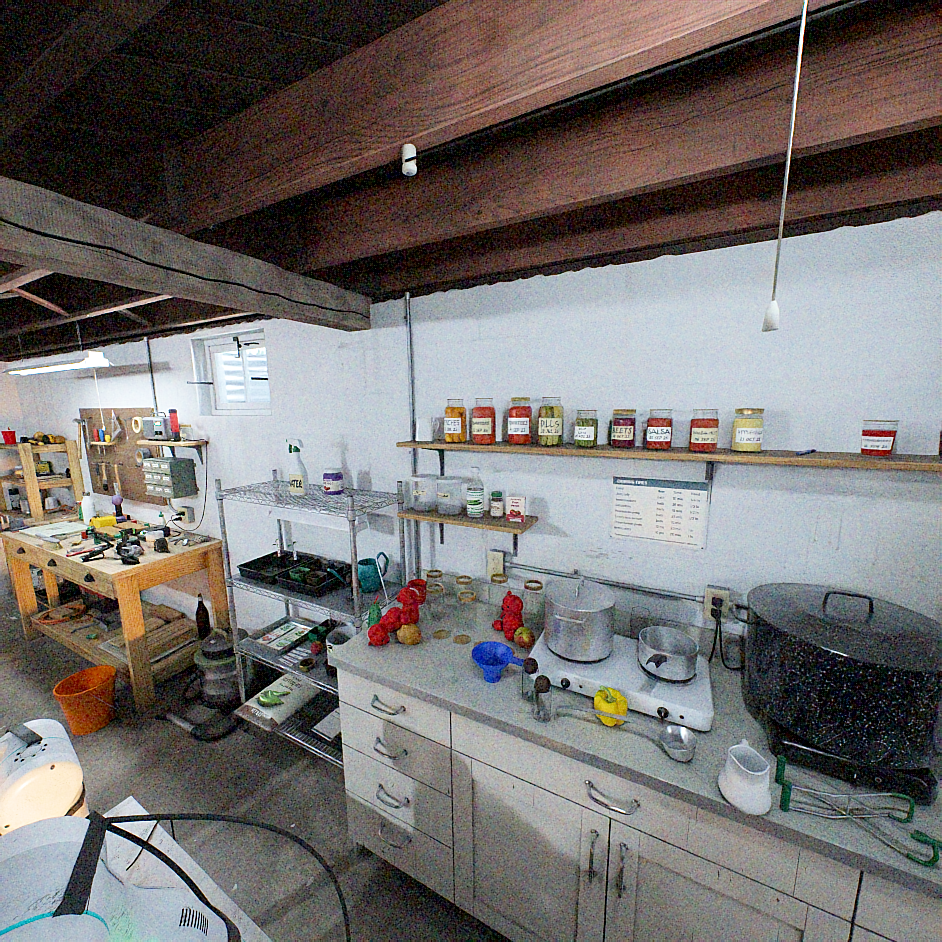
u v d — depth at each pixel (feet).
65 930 0.867
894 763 2.855
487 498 5.765
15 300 8.396
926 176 3.334
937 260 3.431
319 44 2.592
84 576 8.059
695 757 3.332
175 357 8.760
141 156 3.572
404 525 6.542
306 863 5.279
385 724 4.613
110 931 1.007
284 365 7.249
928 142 3.301
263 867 5.240
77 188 4.139
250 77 2.860
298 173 2.988
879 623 3.099
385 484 6.590
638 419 4.694
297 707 7.184
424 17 2.381
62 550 8.439
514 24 2.164
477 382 5.564
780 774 3.068
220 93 2.982
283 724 7.591
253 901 4.882
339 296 5.654
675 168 3.020
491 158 3.631
